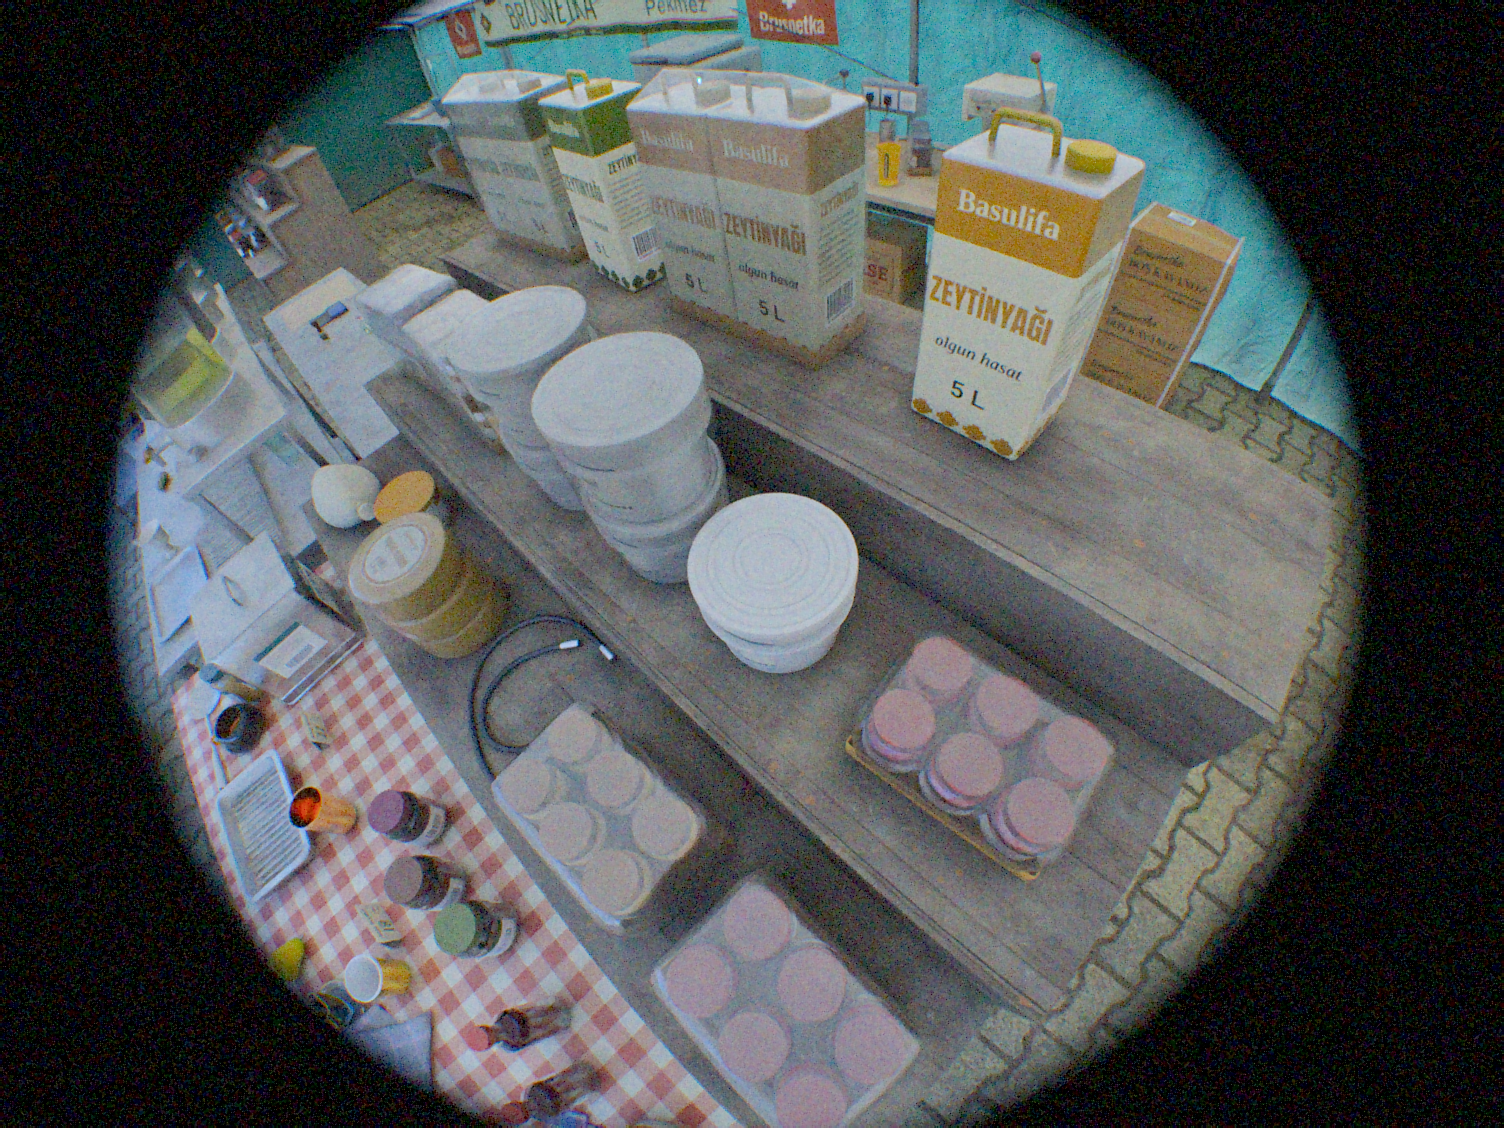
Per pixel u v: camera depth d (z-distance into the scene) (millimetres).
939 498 612
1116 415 649
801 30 2492
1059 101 2038
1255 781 1386
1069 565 542
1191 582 510
